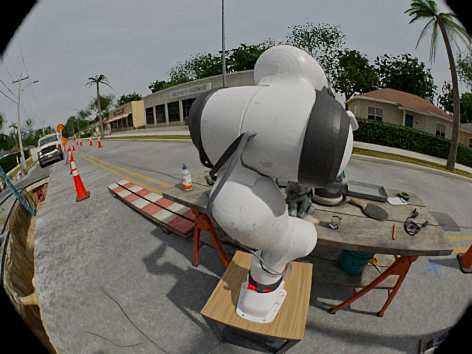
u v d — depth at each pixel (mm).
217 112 180
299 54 173
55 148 6013
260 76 205
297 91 159
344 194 910
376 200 816
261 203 184
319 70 200
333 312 777
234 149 173
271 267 414
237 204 185
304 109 142
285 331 368
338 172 149
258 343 585
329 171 138
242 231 191
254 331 382
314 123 132
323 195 870
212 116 185
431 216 526
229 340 612
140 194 2353
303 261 1016
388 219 634
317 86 204
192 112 205
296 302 480
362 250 532
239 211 183
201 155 222
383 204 770
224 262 1092
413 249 397
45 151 5299
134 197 2253
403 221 584
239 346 589
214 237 1036
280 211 211
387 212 690
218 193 185
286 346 393
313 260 1021
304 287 542
